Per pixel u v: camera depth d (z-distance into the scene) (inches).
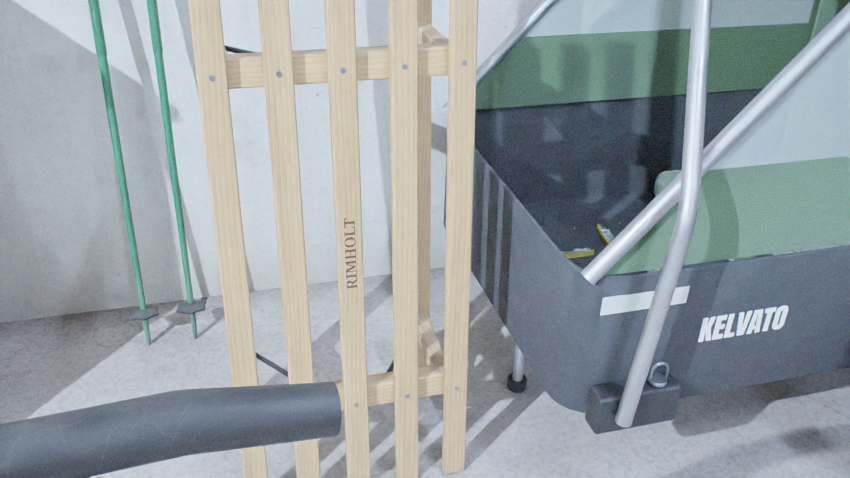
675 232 35.04
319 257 65.94
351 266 41.18
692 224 34.69
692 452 51.12
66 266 60.20
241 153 59.66
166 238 61.34
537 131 59.92
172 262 62.47
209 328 61.15
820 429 53.30
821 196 39.62
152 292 63.27
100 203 58.54
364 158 62.66
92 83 54.26
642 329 40.08
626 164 63.68
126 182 54.40
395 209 40.55
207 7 34.17
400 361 44.45
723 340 42.17
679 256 35.29
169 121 53.57
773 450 51.47
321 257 65.99
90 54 53.32
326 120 60.24
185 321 61.84
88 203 58.29
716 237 39.00
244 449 43.97
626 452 50.96
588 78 58.59
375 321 62.58
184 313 58.11
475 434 52.00
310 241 64.96
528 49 56.14
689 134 34.91
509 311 47.78
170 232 61.19
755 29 60.50
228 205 38.03
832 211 40.34
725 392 56.34
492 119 58.38
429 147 48.43
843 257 41.60
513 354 59.44
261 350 58.99
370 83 59.77
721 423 53.55
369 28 57.70
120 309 62.97
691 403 55.23
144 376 56.04
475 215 52.00
